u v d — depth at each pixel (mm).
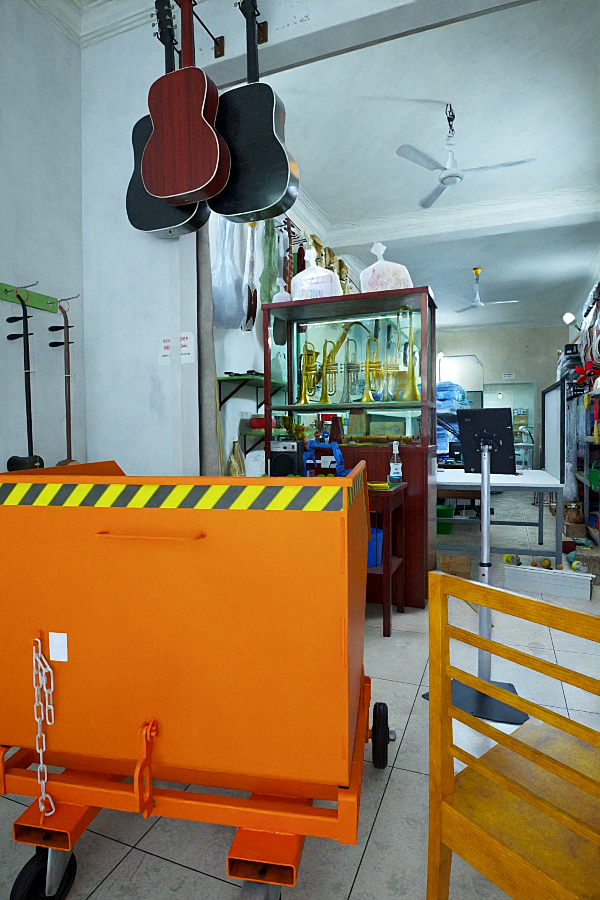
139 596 1159
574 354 7053
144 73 2441
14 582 1215
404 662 2494
